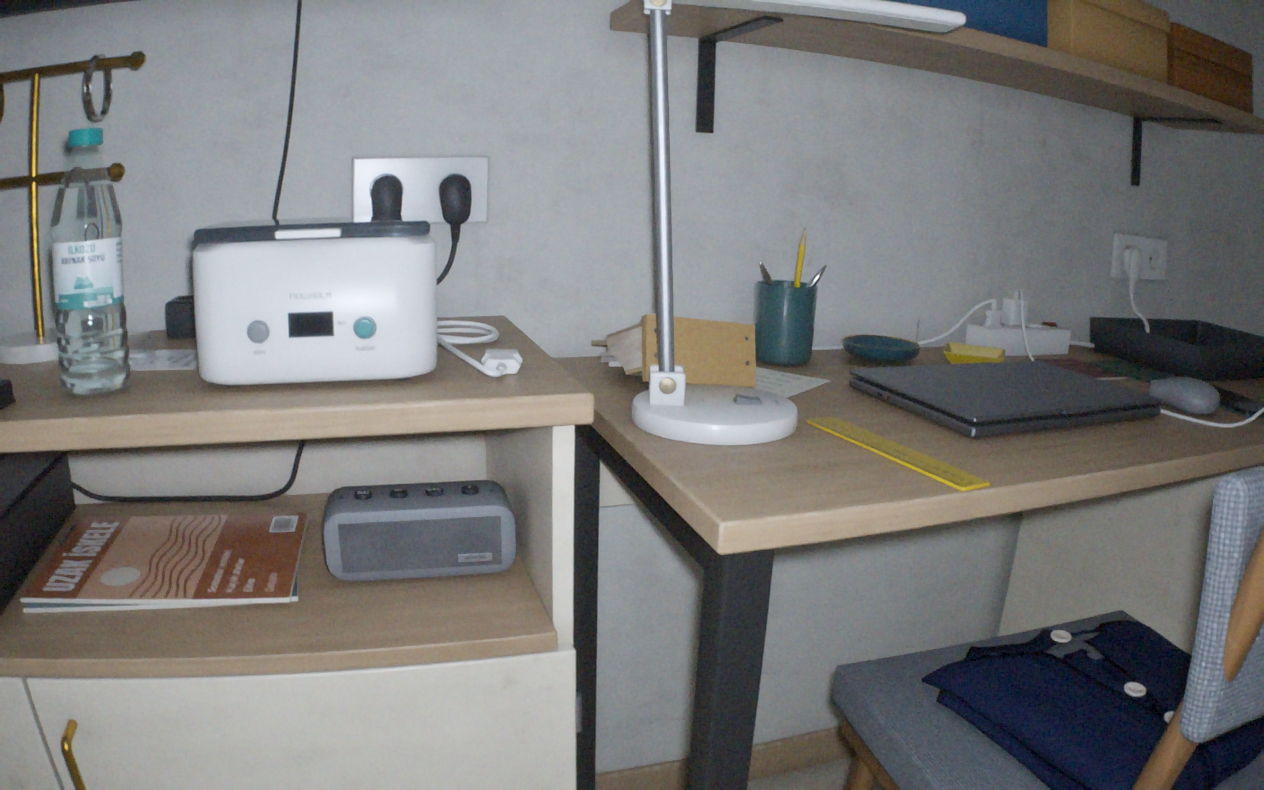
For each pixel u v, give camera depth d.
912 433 0.797
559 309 1.081
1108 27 1.014
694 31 0.995
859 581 1.337
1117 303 1.385
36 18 0.782
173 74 0.862
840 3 0.697
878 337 1.189
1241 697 0.410
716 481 0.655
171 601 0.686
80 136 0.557
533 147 1.021
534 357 0.788
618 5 1.006
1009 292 1.296
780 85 1.096
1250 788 0.595
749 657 0.647
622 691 1.250
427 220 0.996
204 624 0.670
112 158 0.862
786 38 1.003
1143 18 1.028
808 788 1.339
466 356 0.714
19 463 0.704
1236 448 0.764
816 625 1.332
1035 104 1.231
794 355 1.072
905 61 1.091
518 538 0.862
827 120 1.129
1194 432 0.822
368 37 0.926
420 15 0.938
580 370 1.019
